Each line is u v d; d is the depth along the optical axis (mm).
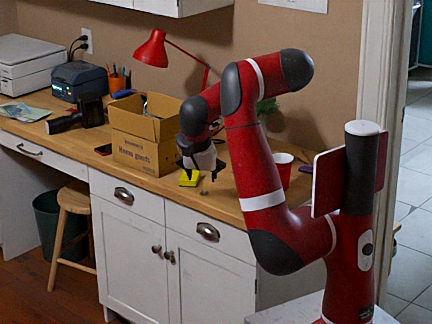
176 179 2649
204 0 2770
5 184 3492
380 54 2533
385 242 2837
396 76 2580
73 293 3370
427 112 5378
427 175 4443
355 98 2671
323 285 2823
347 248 1895
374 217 2758
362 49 2565
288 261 1824
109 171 2768
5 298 3330
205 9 2787
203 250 2591
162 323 2880
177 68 3211
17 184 3545
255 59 1822
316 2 2648
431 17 5939
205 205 2483
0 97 3429
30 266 3572
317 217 1834
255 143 1793
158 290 2831
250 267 2464
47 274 3510
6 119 3179
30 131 3056
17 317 3203
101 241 2979
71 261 3582
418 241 3759
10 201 3539
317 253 1873
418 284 3413
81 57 3618
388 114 2607
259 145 1797
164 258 2747
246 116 1786
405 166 4559
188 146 2250
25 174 3566
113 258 2975
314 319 2137
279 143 2928
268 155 1813
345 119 2727
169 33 3179
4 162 3456
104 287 3068
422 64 6111
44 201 3651
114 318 3201
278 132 2953
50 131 3003
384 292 2985
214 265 2590
